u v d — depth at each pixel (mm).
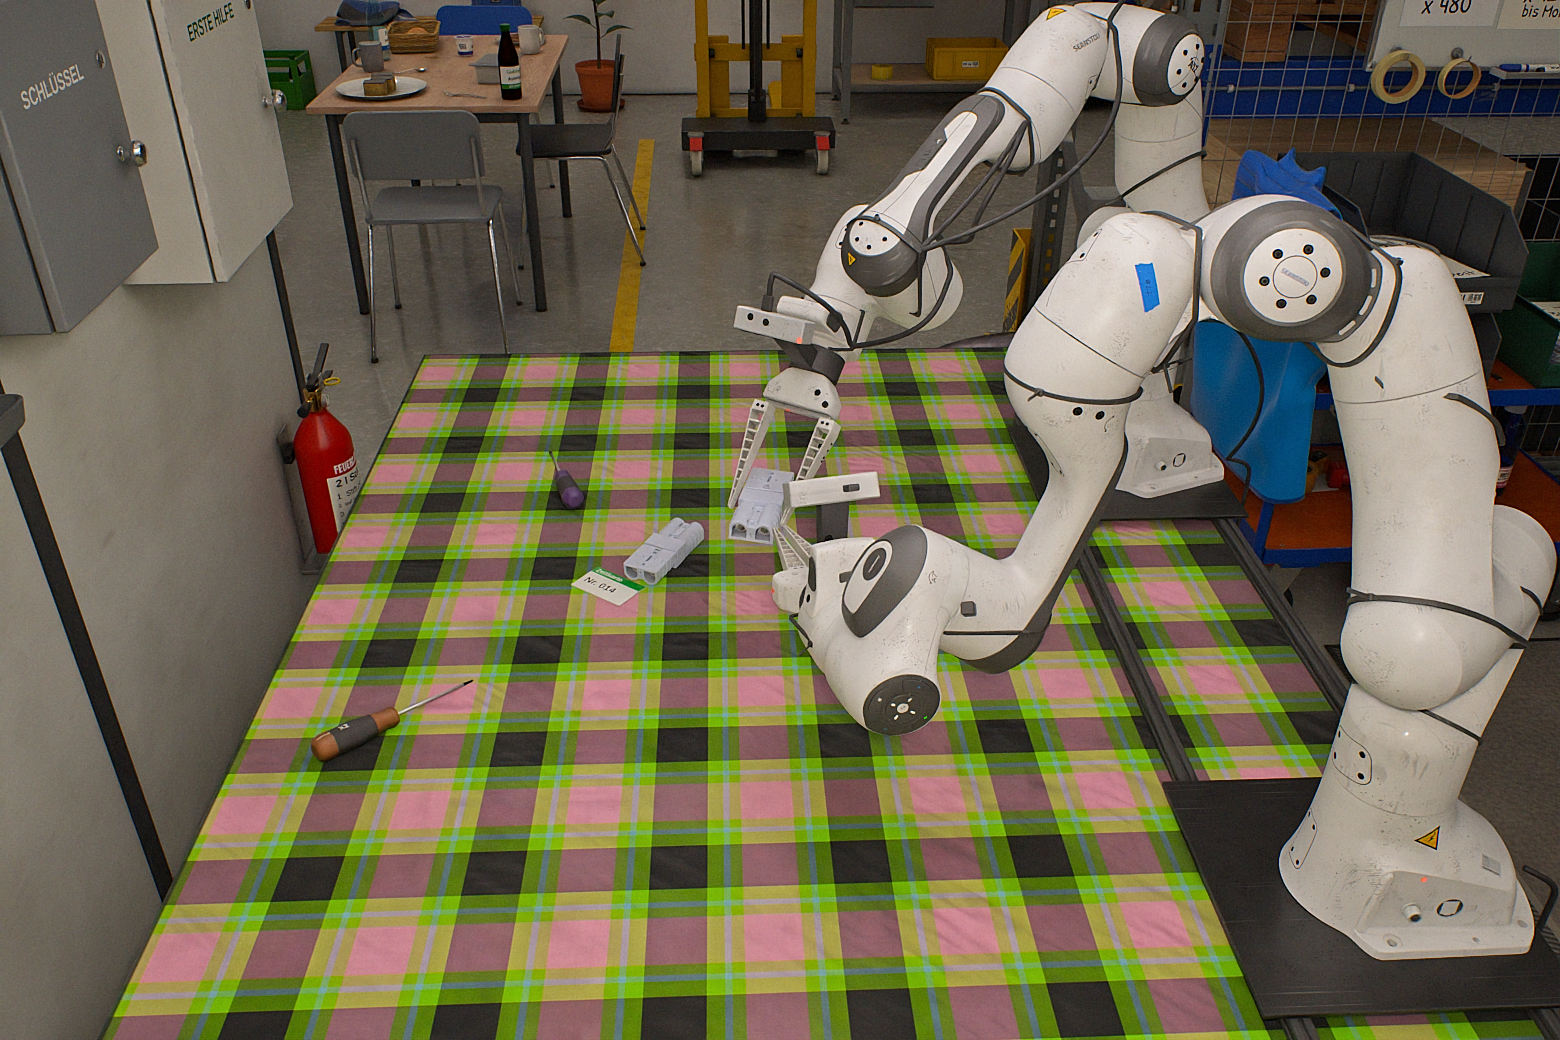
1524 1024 1128
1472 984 1132
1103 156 6395
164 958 1178
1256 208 945
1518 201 3040
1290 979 1136
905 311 1448
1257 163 2703
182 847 1989
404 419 2125
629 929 1211
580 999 1143
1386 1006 1112
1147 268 988
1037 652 1588
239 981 1157
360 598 1678
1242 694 1520
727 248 5177
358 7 6967
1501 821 2417
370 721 1426
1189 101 1592
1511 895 1153
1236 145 3179
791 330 1382
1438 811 1116
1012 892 1254
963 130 1401
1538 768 2544
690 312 4586
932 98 7434
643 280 4858
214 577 2142
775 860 1288
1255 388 2735
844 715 1482
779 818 1338
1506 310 2721
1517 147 6600
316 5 7100
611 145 4856
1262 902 1211
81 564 1694
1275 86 2862
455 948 1190
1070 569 1130
